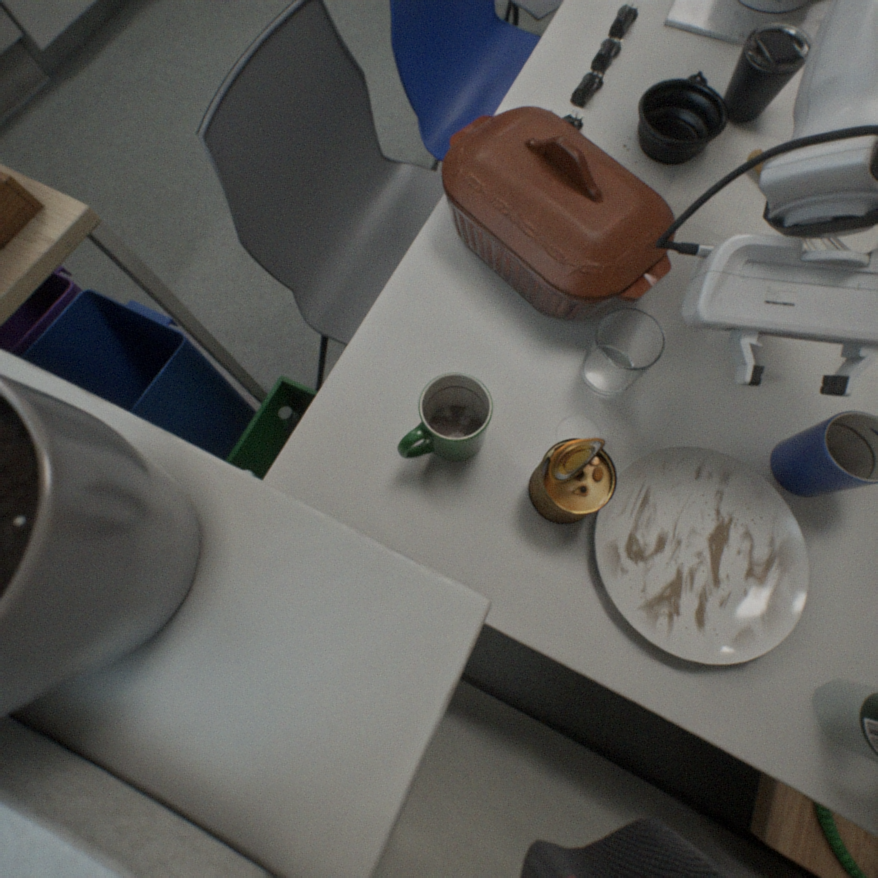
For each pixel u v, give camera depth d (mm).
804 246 698
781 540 558
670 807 937
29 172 1639
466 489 586
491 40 1192
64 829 219
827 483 530
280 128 808
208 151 675
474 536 569
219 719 274
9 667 178
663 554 560
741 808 1107
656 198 581
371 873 254
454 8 1085
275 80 770
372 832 259
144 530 225
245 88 729
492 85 1188
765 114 786
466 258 692
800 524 579
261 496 314
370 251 1030
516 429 611
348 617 292
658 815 822
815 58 398
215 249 1561
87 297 976
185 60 1817
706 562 558
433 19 1040
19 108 1722
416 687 280
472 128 655
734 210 725
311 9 768
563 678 1181
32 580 171
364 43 1866
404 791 265
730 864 775
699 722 512
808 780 498
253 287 1518
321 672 282
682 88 744
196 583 297
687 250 416
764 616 532
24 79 1709
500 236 588
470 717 802
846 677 528
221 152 705
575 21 849
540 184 568
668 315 667
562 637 535
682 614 539
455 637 289
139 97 1755
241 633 288
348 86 895
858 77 371
